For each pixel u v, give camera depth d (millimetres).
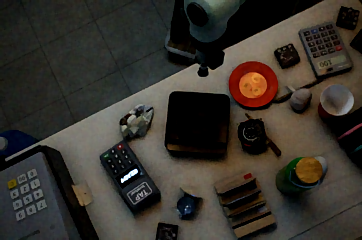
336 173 1174
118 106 1265
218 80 1255
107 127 1256
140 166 1184
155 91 1264
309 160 932
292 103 1191
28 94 2259
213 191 1193
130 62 2245
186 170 1211
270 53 1257
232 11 851
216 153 1201
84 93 2233
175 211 1192
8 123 2237
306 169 929
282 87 1234
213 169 1205
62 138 1261
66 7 2340
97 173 1231
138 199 1149
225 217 1177
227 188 1164
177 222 1185
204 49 915
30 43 2316
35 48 2308
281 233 1156
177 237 1177
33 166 1099
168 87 1263
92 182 1228
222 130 1212
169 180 1210
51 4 2352
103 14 2312
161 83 1268
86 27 2306
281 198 1174
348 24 1234
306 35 1243
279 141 1205
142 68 2232
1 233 1036
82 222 1122
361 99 1208
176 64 2221
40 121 2224
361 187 1161
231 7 840
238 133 1174
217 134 1211
